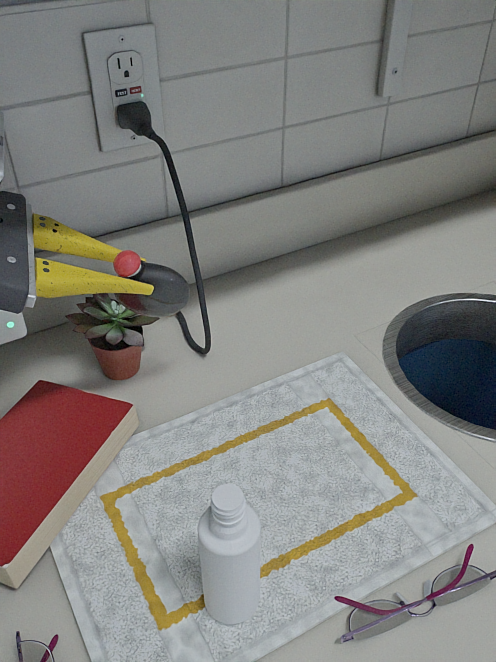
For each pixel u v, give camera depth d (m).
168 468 0.564
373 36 0.736
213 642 0.448
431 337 0.788
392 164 0.841
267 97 0.713
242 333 0.713
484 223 0.898
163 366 0.672
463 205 0.938
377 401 0.627
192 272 0.775
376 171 0.832
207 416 0.612
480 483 0.557
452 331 0.790
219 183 0.746
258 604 0.463
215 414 0.614
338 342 0.702
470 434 0.598
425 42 0.778
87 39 0.579
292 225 0.812
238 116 0.708
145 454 0.576
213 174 0.735
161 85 0.644
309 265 0.817
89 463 0.531
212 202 0.757
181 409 0.624
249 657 0.440
